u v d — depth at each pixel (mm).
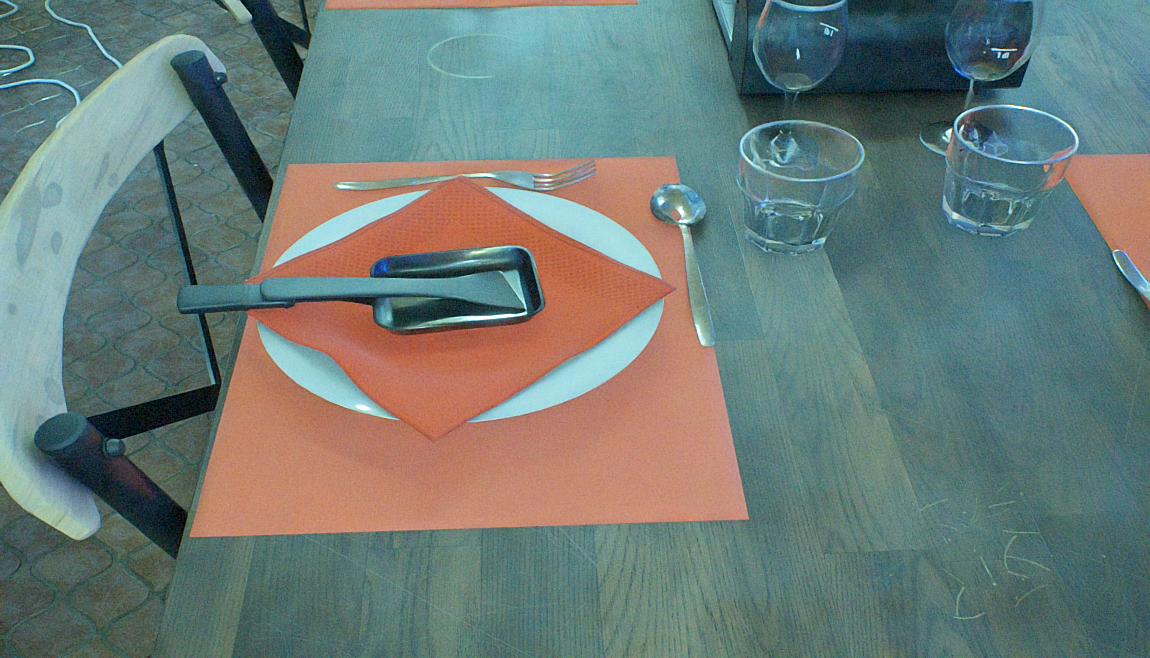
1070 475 667
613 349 718
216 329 1843
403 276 787
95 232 2041
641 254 790
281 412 702
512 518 640
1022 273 811
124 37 2611
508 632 584
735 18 981
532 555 621
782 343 753
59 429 579
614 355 713
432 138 944
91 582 1469
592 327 737
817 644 580
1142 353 748
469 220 825
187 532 632
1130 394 718
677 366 736
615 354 714
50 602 1444
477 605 596
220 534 631
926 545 628
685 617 591
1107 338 759
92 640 1403
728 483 661
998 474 667
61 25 2656
